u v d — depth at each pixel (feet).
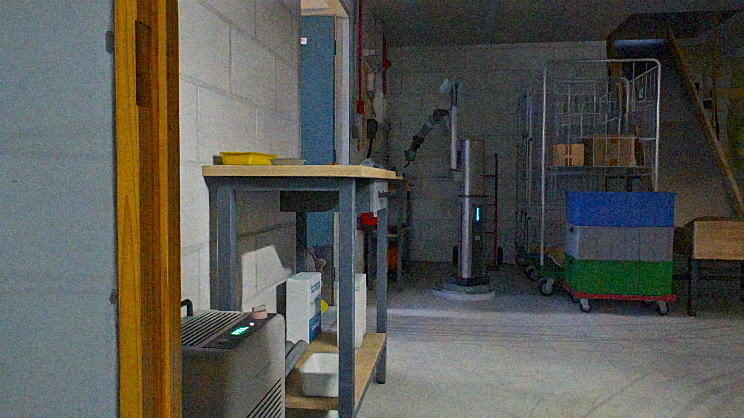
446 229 19.318
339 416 5.016
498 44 18.821
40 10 2.239
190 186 4.790
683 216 13.512
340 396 5.008
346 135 12.222
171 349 2.400
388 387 7.519
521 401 7.062
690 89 16.025
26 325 2.305
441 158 19.247
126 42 2.191
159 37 2.330
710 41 17.872
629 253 11.604
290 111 7.745
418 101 19.280
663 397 7.217
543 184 13.289
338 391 5.013
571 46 18.494
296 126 8.054
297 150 8.130
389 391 7.376
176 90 2.419
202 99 5.001
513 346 9.426
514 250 19.015
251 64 6.213
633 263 11.597
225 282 5.121
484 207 13.397
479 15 15.634
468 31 17.300
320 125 12.157
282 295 7.464
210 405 3.327
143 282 2.246
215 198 5.303
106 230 2.236
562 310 12.098
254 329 3.835
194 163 4.881
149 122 2.278
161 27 2.327
